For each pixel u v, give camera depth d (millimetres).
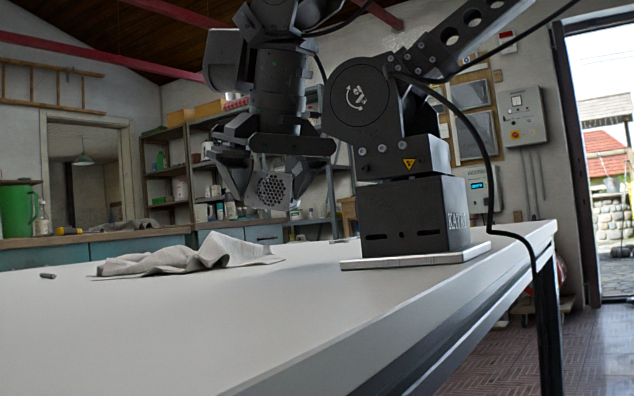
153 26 4648
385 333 235
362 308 258
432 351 349
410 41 4116
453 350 357
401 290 305
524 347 2722
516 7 445
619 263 5397
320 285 376
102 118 5046
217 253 648
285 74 535
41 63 4511
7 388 153
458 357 366
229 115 4852
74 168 9747
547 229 907
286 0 516
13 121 4231
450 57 465
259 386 152
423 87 430
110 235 1803
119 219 9898
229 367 167
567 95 3295
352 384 203
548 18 464
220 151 529
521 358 2530
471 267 388
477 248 459
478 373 2396
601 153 8462
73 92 4792
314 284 387
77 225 9667
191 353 192
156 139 5487
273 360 171
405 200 455
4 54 4193
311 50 546
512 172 3691
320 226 4591
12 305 416
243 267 656
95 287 545
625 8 3270
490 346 2848
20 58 4327
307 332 213
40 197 4392
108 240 1795
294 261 674
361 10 532
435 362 328
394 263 444
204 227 2218
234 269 635
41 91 4493
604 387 1934
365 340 217
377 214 469
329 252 801
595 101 8447
